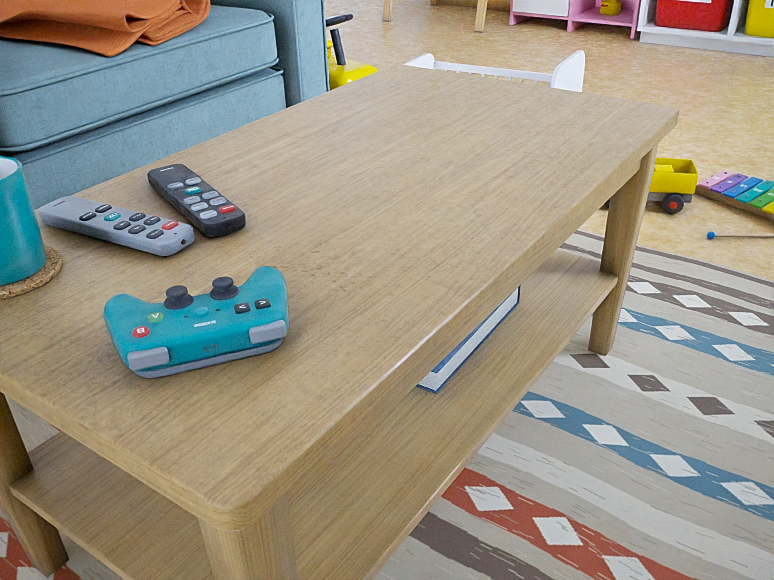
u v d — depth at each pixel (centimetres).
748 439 105.9
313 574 70.3
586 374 120.2
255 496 45.0
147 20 154.2
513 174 85.9
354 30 346.0
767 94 245.9
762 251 155.1
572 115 103.2
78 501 79.0
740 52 291.8
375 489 79.3
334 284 65.7
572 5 325.3
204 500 44.7
